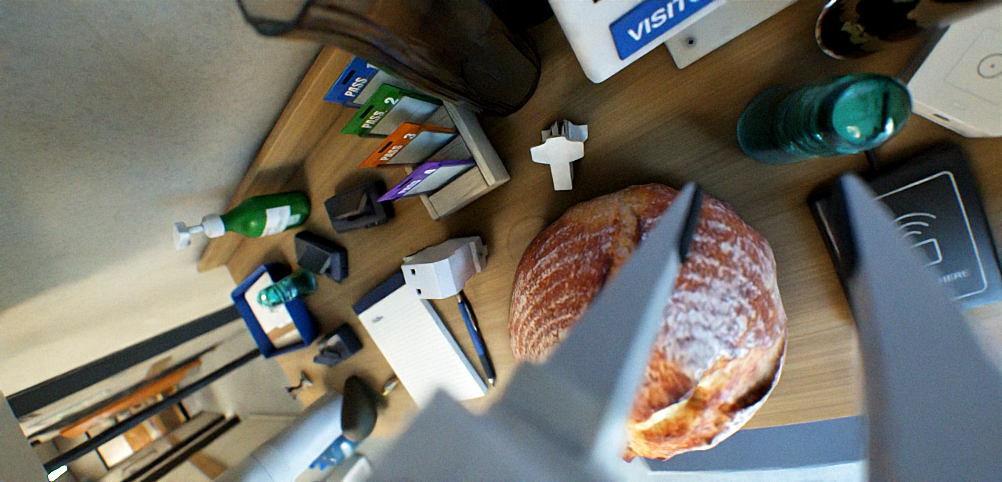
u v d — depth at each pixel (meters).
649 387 0.154
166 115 0.249
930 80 0.130
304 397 0.664
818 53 0.160
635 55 0.159
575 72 0.227
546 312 0.196
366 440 2.519
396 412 0.485
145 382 3.320
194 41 0.204
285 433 0.467
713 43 0.180
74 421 3.306
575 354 0.060
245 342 3.332
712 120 0.196
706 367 0.142
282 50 0.258
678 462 1.199
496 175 0.247
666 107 0.206
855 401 0.193
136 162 0.276
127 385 2.479
